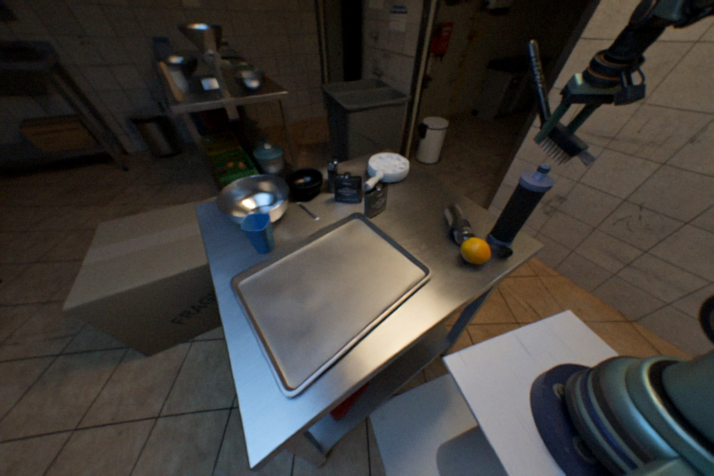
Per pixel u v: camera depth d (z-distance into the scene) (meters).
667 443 0.286
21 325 1.414
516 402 0.440
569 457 0.365
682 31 1.006
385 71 2.347
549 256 1.677
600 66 0.454
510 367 0.479
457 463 0.789
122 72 2.474
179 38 2.537
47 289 1.566
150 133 2.583
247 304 0.535
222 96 1.504
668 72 1.055
